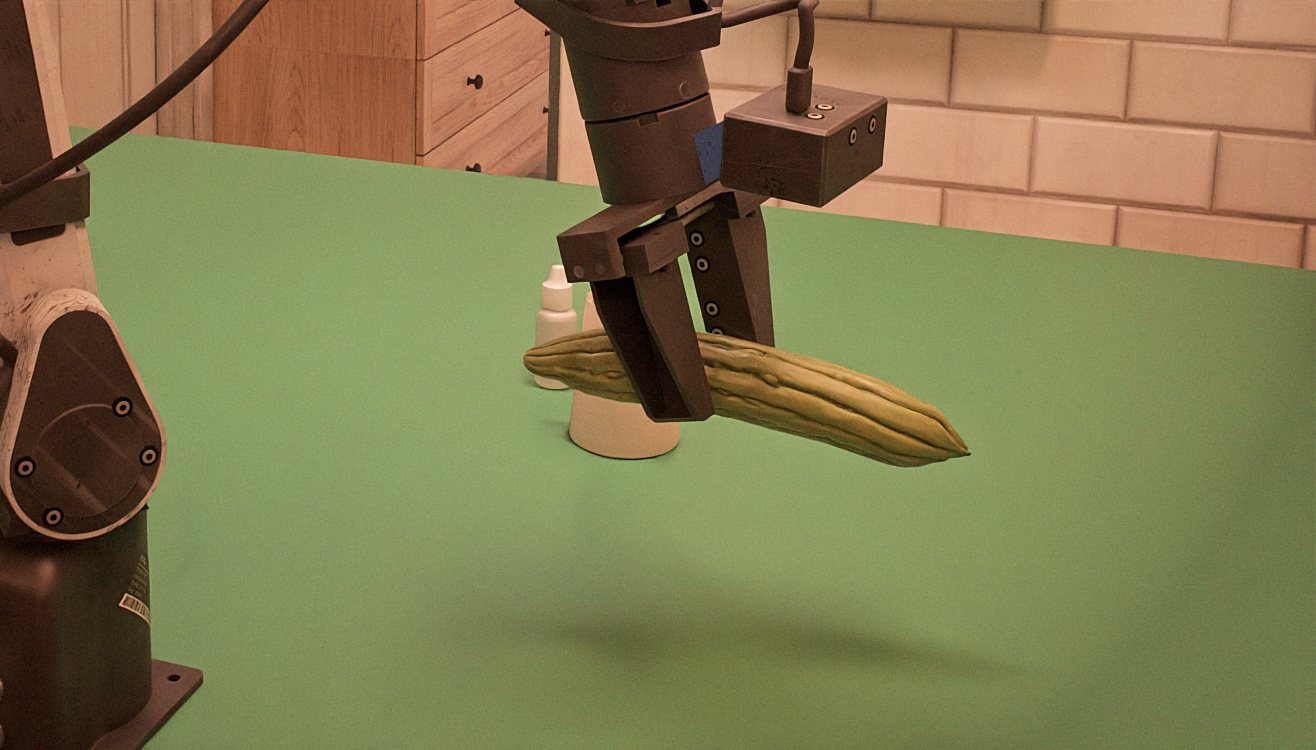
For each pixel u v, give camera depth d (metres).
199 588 0.821
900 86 1.657
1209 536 0.894
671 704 0.733
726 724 0.720
